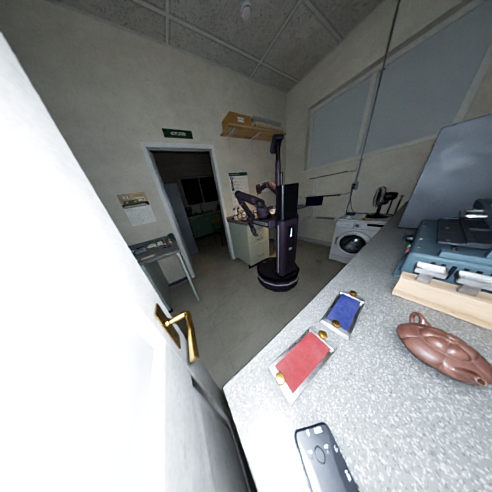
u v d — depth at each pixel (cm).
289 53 146.1
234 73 159.0
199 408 28.1
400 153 135.5
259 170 228.1
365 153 164.6
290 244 128.3
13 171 9.8
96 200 19.2
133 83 115.5
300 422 19.1
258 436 18.6
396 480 14.0
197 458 18.1
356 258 56.7
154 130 134.4
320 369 24.1
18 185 10.0
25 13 79.0
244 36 122.9
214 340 112.5
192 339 23.0
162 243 154.1
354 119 163.4
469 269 31.2
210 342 111.4
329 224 227.7
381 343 26.6
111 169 125.4
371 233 145.0
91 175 118.9
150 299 25.3
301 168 235.3
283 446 17.4
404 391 20.0
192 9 99.0
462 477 13.5
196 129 155.6
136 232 153.8
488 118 47.4
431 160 61.2
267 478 15.5
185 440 17.2
